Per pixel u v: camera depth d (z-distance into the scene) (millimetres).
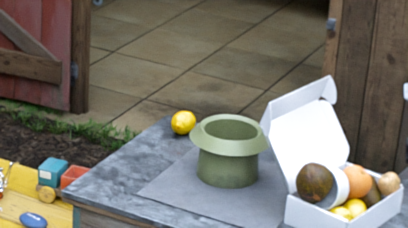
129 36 5190
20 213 2579
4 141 4074
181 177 2258
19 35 4205
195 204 2153
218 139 2177
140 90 4583
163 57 4951
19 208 2601
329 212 2020
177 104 4465
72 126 4230
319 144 2180
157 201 2162
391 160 3681
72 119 4284
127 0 5704
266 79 4764
